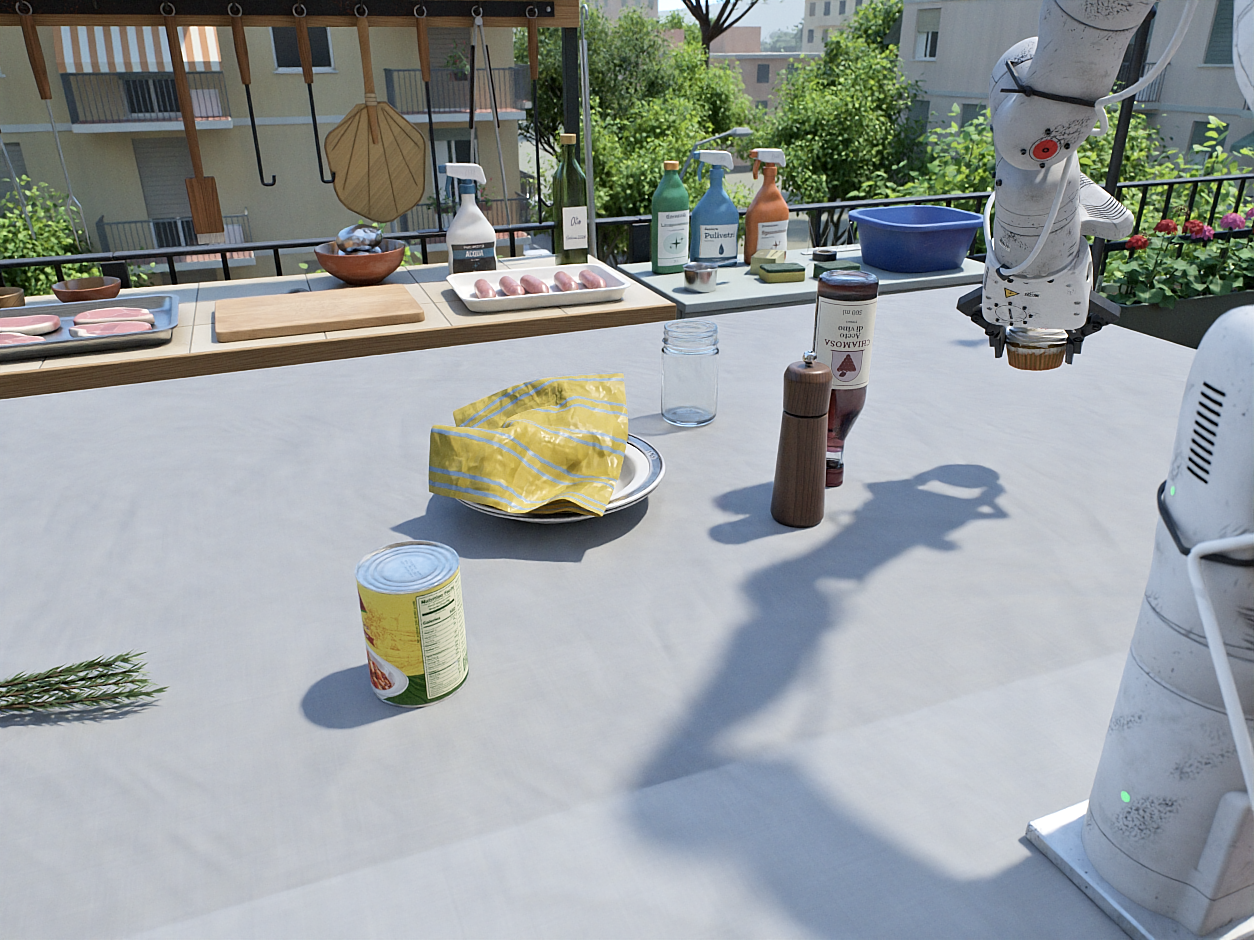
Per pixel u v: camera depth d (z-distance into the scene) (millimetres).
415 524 967
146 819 598
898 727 676
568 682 725
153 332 1562
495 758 648
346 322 1665
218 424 1226
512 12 1985
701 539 935
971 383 1361
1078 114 708
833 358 967
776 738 666
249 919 529
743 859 567
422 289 1953
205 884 552
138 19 1758
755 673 735
